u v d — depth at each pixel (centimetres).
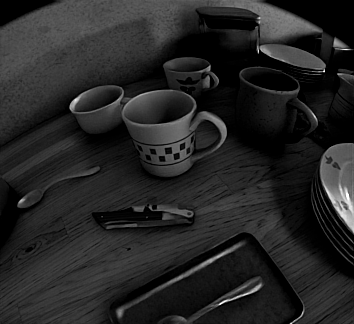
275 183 30.8
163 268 29.1
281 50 37.4
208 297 27.2
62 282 30.2
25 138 41.9
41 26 24.8
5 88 32.6
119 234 31.2
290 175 31.0
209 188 31.7
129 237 30.9
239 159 32.7
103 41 32.6
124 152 35.8
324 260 26.8
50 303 29.6
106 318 28.2
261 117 27.5
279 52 37.4
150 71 42.5
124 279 29.3
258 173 31.6
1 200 30.8
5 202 31.7
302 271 26.8
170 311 27.3
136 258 29.9
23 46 26.8
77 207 33.5
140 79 43.6
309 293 26.0
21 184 37.2
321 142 31.8
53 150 38.7
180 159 29.6
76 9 24.2
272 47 37.2
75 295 29.5
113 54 36.0
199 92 36.3
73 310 29.0
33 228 33.6
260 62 38.1
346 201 23.0
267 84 28.1
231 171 32.2
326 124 33.9
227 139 34.3
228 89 39.1
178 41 37.2
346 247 24.0
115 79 41.5
